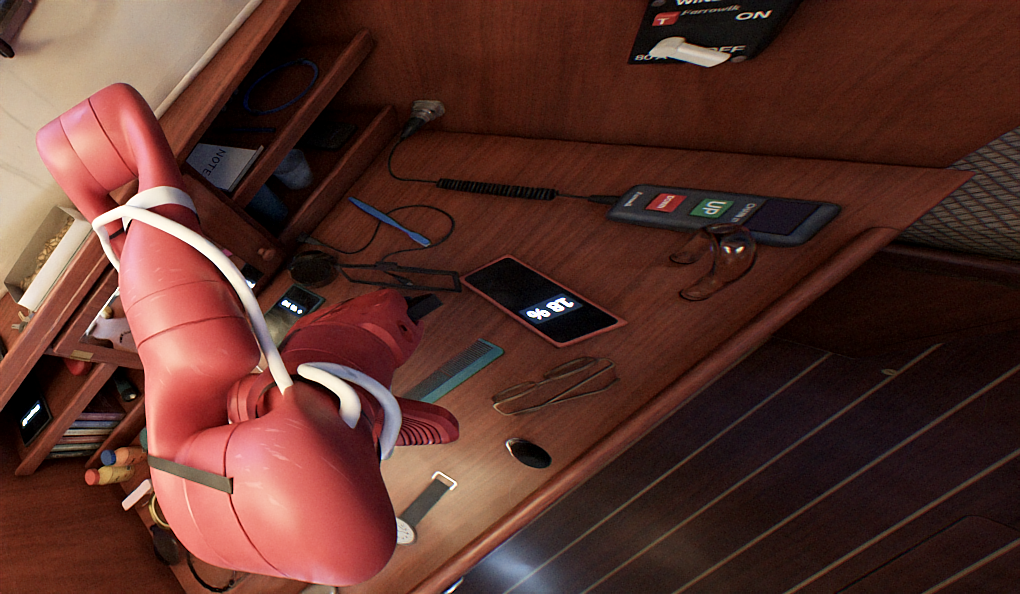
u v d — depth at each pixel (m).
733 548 0.715
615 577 0.791
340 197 0.752
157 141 0.262
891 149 0.358
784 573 0.676
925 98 0.314
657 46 0.347
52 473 0.808
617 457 0.841
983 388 0.618
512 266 0.529
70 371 0.739
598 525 0.828
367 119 0.722
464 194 0.607
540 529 0.881
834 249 0.373
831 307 0.608
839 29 0.302
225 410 0.222
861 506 0.651
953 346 0.644
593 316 0.461
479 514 0.476
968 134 0.321
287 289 0.755
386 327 0.271
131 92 0.283
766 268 0.395
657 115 0.443
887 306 0.551
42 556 0.619
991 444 0.601
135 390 0.873
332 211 0.754
